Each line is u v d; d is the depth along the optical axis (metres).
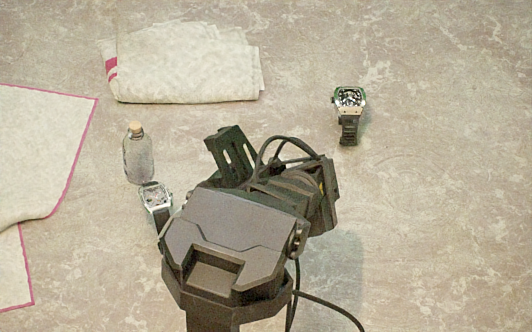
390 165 1.584
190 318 0.974
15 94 1.650
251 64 1.674
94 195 1.544
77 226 1.512
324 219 1.170
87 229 1.510
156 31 1.700
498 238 1.512
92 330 1.417
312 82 1.677
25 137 1.600
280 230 0.949
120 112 1.635
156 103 1.647
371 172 1.576
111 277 1.464
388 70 1.694
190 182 1.560
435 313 1.440
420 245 1.503
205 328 0.976
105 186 1.554
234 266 0.932
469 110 1.649
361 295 1.454
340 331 1.422
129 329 1.418
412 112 1.645
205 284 0.933
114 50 1.686
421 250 1.498
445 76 1.689
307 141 1.608
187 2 1.775
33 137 1.601
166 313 1.433
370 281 1.468
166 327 1.421
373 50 1.719
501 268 1.483
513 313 1.442
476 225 1.524
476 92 1.671
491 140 1.615
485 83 1.682
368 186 1.561
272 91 1.665
